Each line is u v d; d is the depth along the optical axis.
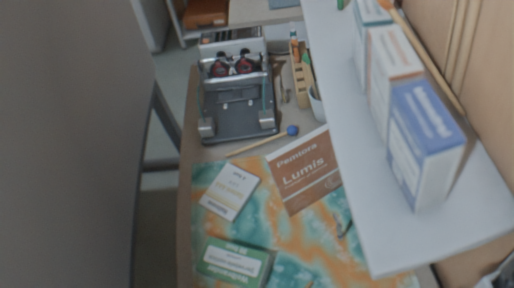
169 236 1.155
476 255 0.407
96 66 0.649
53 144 0.428
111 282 0.443
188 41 2.204
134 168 0.722
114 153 0.642
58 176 0.415
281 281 0.506
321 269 0.536
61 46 0.518
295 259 0.546
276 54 0.975
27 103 0.383
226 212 0.588
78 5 0.603
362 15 0.371
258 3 1.147
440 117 0.267
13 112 0.343
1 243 0.229
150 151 1.482
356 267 0.547
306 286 0.499
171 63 2.015
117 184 0.614
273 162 0.510
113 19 0.775
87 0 0.646
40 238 0.311
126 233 0.576
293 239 0.579
